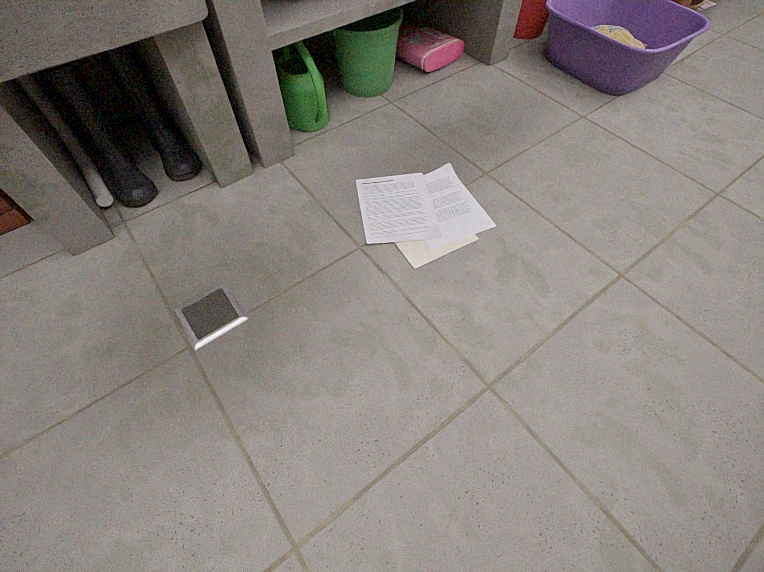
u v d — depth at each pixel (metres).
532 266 1.080
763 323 0.980
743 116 1.450
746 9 1.928
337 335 0.969
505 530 0.742
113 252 1.116
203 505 0.768
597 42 1.428
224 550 0.728
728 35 1.786
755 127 1.413
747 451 0.816
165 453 0.821
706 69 1.629
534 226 1.160
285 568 0.712
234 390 0.894
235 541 0.735
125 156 1.221
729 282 1.048
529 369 0.917
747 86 1.558
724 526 0.744
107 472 0.802
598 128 1.416
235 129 1.147
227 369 0.922
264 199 1.228
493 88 1.561
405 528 0.745
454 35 1.714
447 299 1.024
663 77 1.597
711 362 0.924
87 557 0.723
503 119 1.449
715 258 1.092
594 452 0.817
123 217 1.192
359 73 1.445
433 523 0.749
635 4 1.618
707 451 0.817
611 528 0.743
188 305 1.015
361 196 1.229
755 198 1.218
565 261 1.089
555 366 0.921
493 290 1.038
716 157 1.325
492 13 1.514
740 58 1.675
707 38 1.771
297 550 0.729
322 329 0.978
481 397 0.882
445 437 0.835
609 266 1.081
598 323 0.982
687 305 1.010
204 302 1.022
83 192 1.087
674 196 1.225
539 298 1.024
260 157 1.273
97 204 1.186
